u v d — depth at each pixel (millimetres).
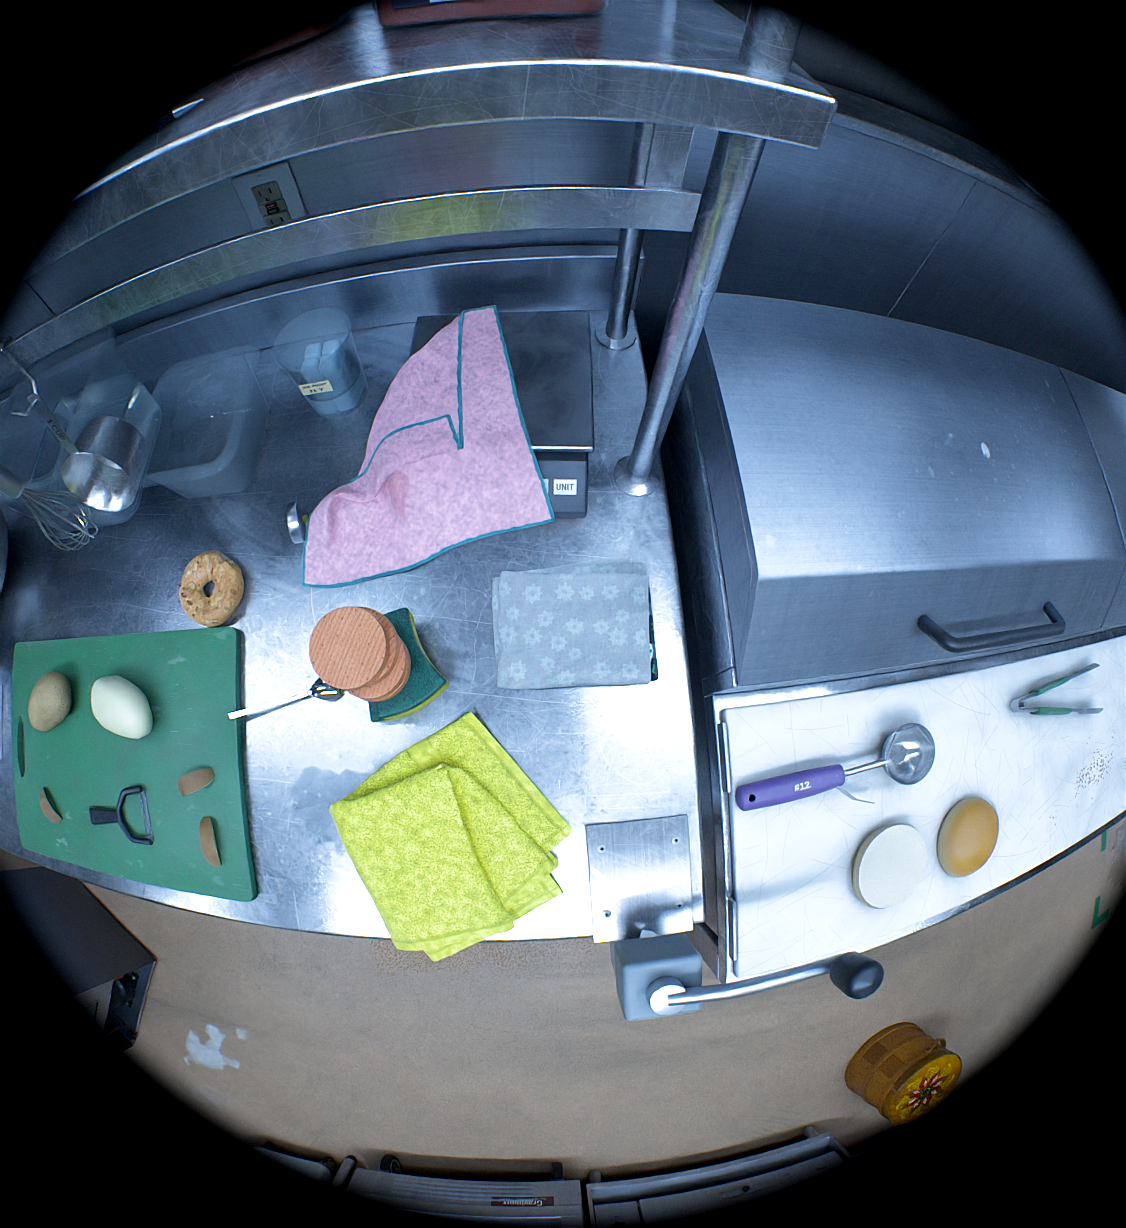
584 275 605
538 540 588
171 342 579
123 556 570
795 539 436
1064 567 451
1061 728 538
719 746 540
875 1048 1109
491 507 566
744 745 532
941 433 474
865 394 480
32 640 535
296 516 542
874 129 358
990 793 518
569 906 497
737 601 481
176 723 512
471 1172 1025
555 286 622
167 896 469
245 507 590
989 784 521
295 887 488
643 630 559
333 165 414
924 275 578
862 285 624
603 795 526
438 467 547
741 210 250
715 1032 1201
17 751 481
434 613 566
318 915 481
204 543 577
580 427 550
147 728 478
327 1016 1176
